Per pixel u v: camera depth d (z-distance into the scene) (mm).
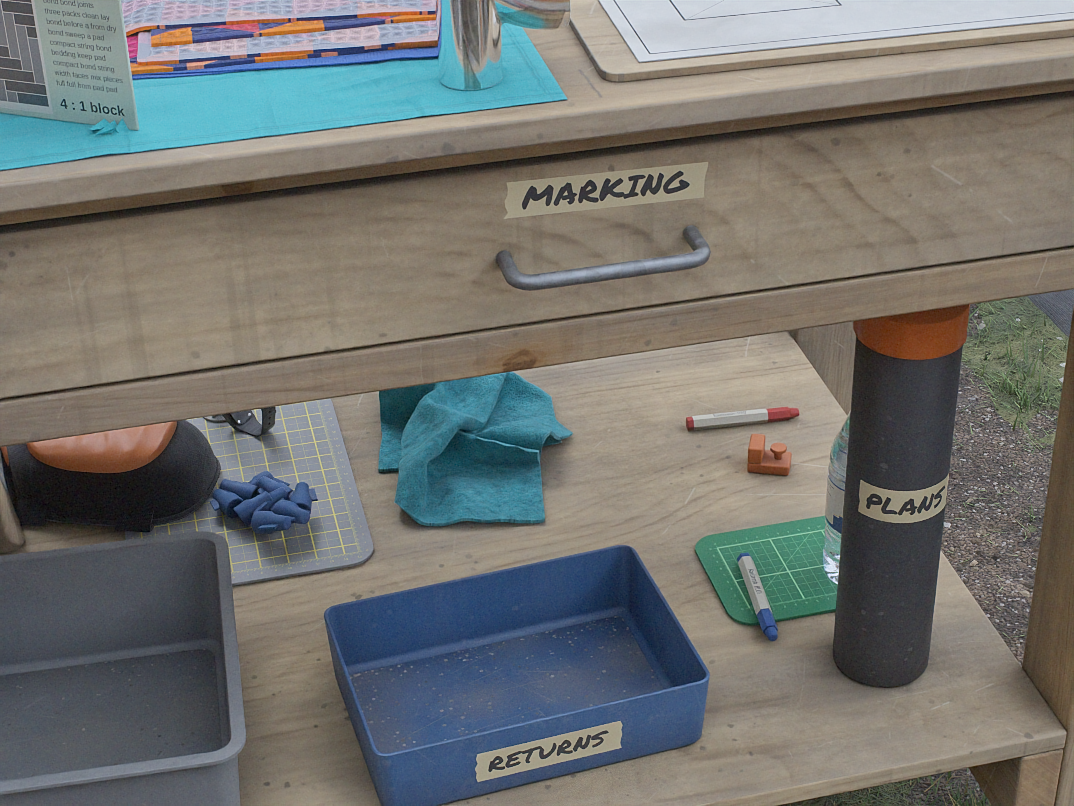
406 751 1445
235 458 1898
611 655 1634
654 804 1490
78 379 1169
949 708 1574
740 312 1259
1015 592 2093
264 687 1616
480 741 1464
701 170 1197
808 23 1204
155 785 1395
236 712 1425
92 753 1546
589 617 1675
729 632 1663
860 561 1539
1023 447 2327
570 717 1479
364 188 1149
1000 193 1259
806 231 1239
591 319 1235
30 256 1120
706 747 1543
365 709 1584
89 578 1608
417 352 1217
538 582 1645
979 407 2405
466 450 1870
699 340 1263
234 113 1123
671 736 1527
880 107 1204
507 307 1215
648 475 1864
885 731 1553
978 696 1586
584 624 1670
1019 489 2257
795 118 1194
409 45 1190
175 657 1644
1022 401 2389
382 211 1159
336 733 1566
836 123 1208
